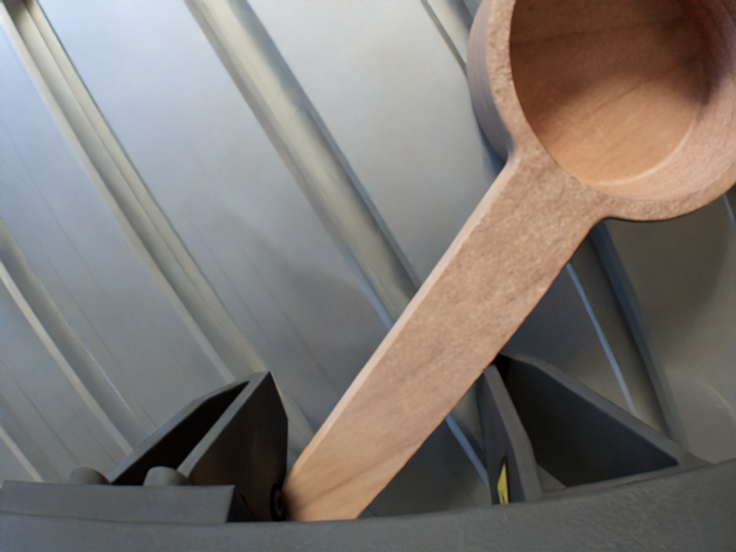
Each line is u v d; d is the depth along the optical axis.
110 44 0.096
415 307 0.081
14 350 0.119
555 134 0.090
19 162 0.105
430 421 0.086
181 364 0.115
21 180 0.106
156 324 0.113
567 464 0.082
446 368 0.083
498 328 0.080
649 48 0.083
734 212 0.107
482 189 0.099
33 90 0.100
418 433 0.087
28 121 0.102
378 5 0.091
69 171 0.104
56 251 0.110
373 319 0.109
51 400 0.122
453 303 0.080
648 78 0.085
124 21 0.095
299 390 0.115
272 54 0.106
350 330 0.110
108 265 0.110
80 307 0.114
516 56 0.086
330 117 0.098
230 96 0.098
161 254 0.115
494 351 0.082
